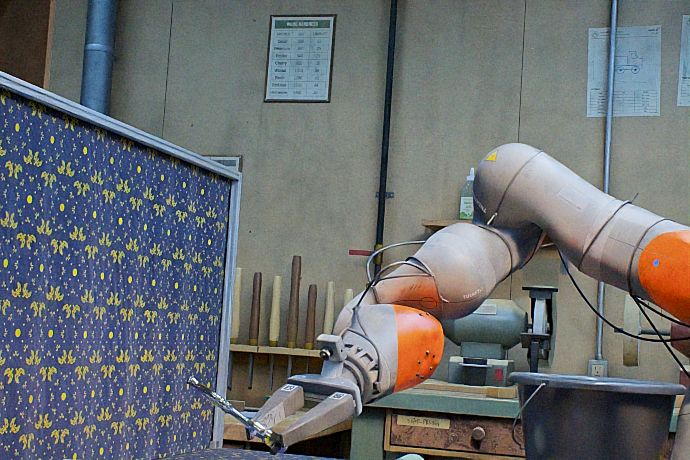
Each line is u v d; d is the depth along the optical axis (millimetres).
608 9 3481
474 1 3604
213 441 2756
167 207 2487
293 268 3599
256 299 3627
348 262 3634
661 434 2160
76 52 3994
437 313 1825
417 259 1797
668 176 3380
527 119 3517
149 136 2333
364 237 3627
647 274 1728
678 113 3391
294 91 3742
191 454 2607
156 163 2429
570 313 3420
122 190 2284
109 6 3807
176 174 2528
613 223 1801
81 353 2137
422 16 3647
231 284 2806
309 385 1606
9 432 1918
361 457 2970
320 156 3698
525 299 3463
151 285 2427
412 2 3662
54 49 4021
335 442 3535
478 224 1954
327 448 3485
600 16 3486
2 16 2186
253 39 3807
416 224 3583
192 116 3842
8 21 2181
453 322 3231
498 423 2857
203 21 3867
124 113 3916
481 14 3593
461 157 3564
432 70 3620
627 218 1797
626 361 3113
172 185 2510
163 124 3873
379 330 1679
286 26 3773
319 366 3606
